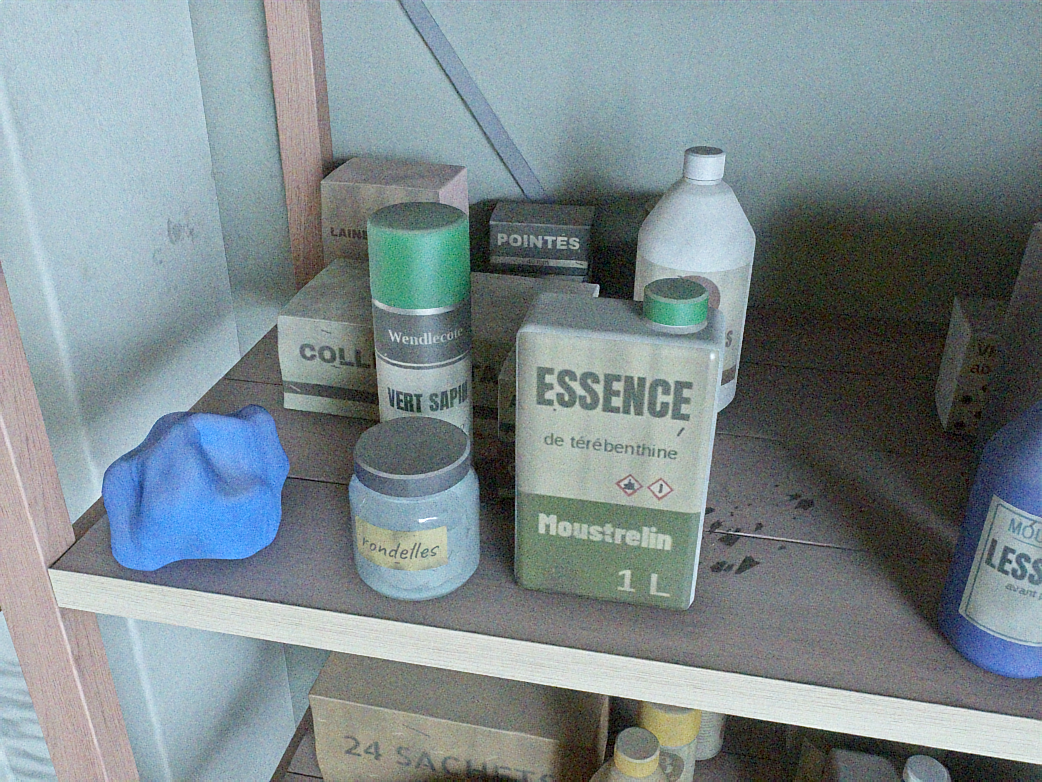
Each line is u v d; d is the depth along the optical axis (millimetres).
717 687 537
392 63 952
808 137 905
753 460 722
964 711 510
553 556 570
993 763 1011
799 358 872
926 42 846
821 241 949
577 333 501
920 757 840
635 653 545
